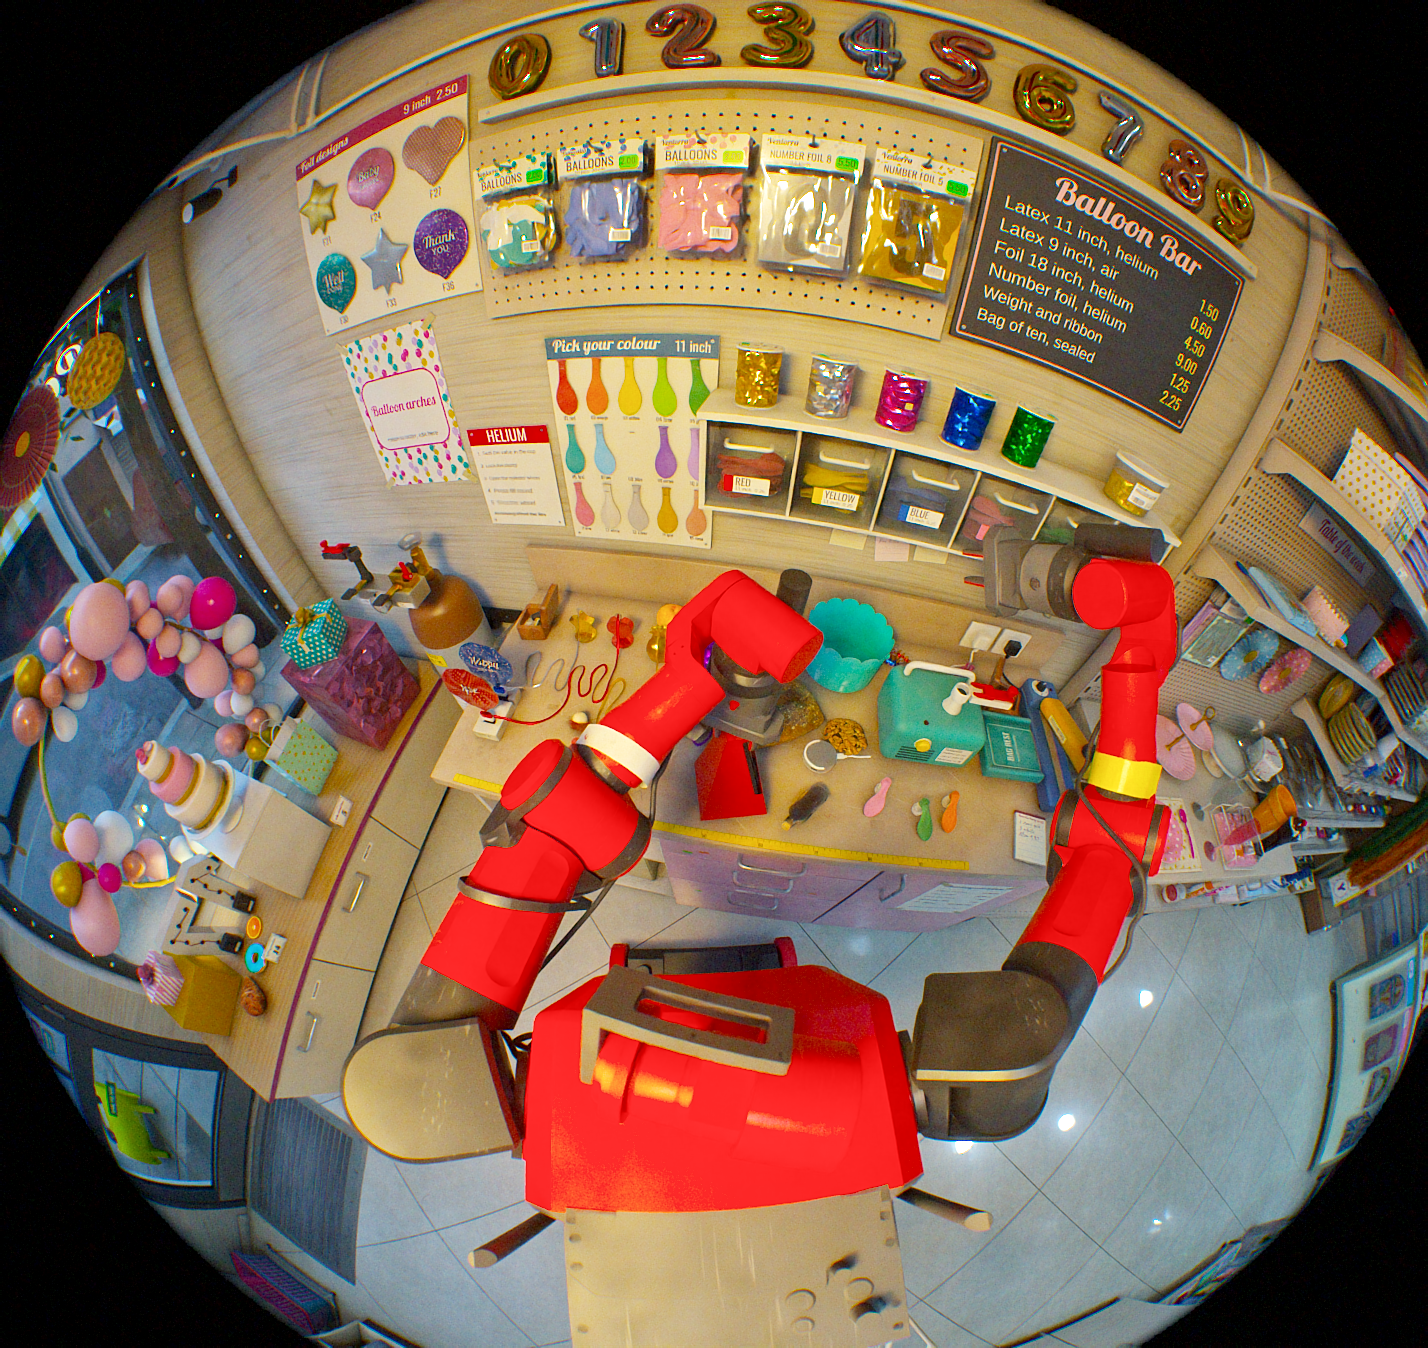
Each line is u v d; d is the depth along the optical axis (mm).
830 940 1459
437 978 245
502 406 751
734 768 693
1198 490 581
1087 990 245
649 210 435
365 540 1082
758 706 521
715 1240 140
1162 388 462
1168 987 1219
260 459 824
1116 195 241
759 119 301
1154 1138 796
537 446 823
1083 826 377
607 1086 141
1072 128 180
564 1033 234
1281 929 1244
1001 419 634
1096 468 642
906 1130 196
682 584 1069
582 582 1107
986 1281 567
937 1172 915
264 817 828
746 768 698
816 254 432
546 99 248
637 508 921
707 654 962
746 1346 81
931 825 786
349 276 463
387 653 1244
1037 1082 197
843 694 983
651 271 521
